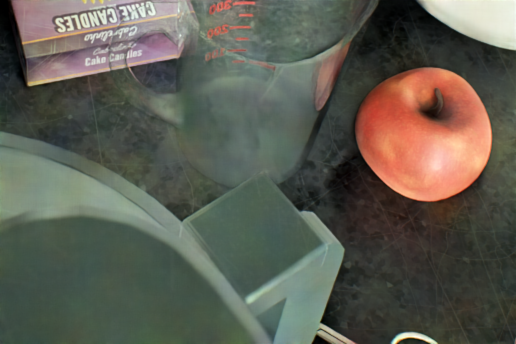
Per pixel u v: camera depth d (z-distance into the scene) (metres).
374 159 0.607
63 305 0.153
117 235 0.160
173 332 0.151
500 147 0.651
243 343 0.150
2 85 0.664
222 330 0.152
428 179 0.589
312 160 0.639
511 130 0.660
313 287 0.327
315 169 0.635
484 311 0.583
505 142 0.654
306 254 0.281
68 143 0.639
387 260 0.599
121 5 0.674
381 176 0.612
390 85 0.606
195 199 0.618
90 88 0.666
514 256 0.605
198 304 0.154
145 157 0.635
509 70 0.690
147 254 0.158
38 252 0.158
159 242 0.160
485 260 0.602
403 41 0.701
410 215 0.618
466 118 0.591
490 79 0.684
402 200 0.624
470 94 0.602
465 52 0.698
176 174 0.628
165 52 0.677
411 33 0.706
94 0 0.675
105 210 0.165
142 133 0.646
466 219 0.618
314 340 0.567
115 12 0.670
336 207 0.619
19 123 0.647
